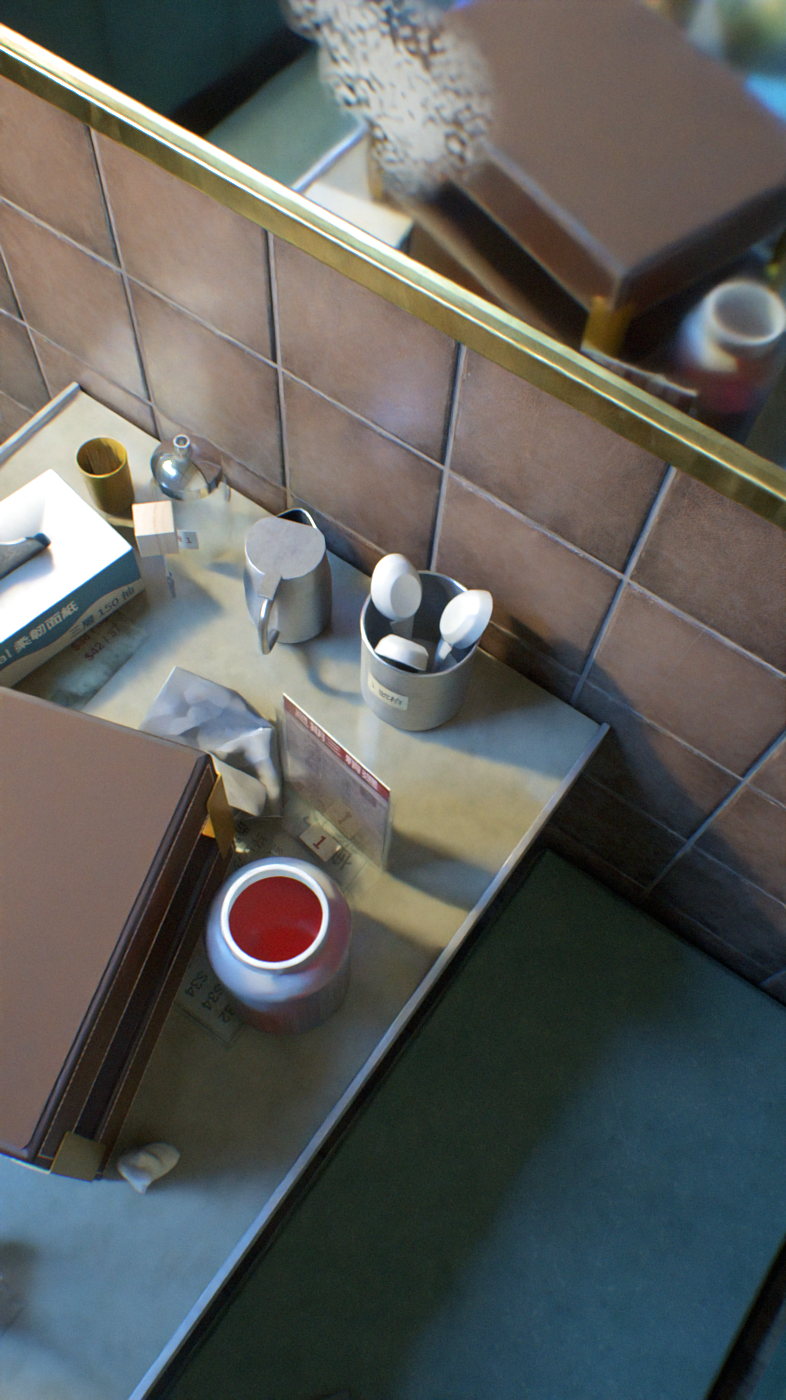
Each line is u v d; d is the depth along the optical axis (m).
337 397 0.833
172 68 0.657
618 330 0.603
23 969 0.648
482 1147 1.086
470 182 0.587
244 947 0.755
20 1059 0.627
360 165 0.625
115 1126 0.772
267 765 0.897
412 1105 1.099
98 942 0.657
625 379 0.627
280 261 0.752
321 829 0.895
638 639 0.835
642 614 0.808
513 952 1.170
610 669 0.891
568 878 1.208
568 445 0.718
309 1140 0.807
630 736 0.953
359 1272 1.033
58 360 1.068
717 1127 1.108
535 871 1.209
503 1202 1.066
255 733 0.920
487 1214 1.061
